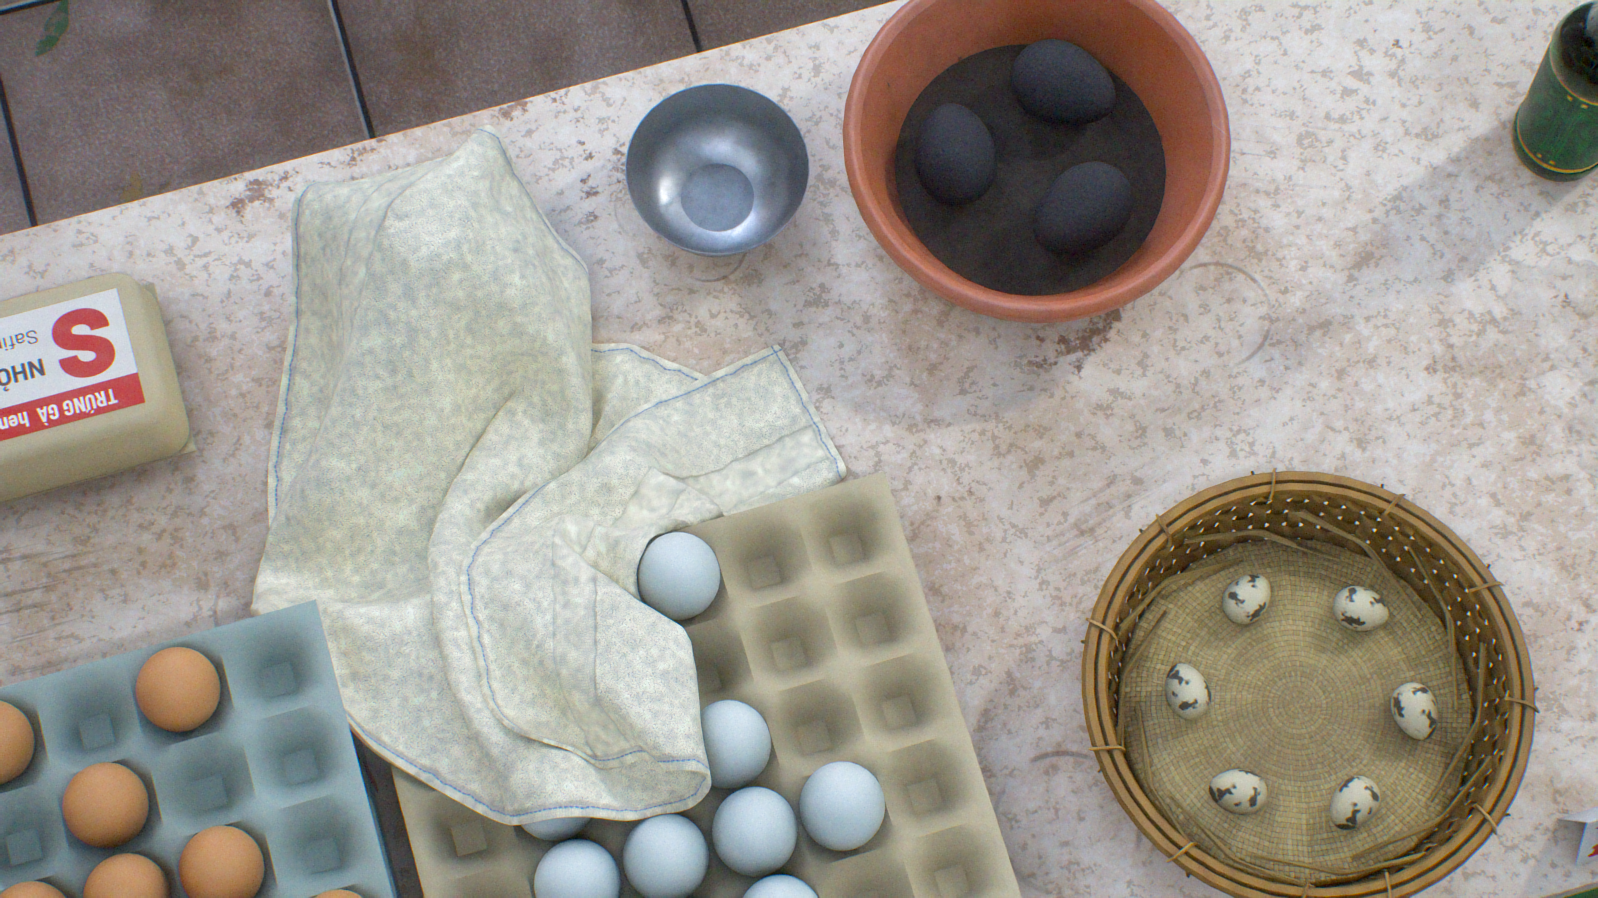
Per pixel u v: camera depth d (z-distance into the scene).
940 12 1.985
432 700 1.798
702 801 1.784
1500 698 1.863
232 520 1.931
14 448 1.871
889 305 1.984
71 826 1.700
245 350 1.966
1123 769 1.814
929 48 1.996
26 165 2.898
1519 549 1.940
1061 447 1.956
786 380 1.964
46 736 1.737
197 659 1.723
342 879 1.719
